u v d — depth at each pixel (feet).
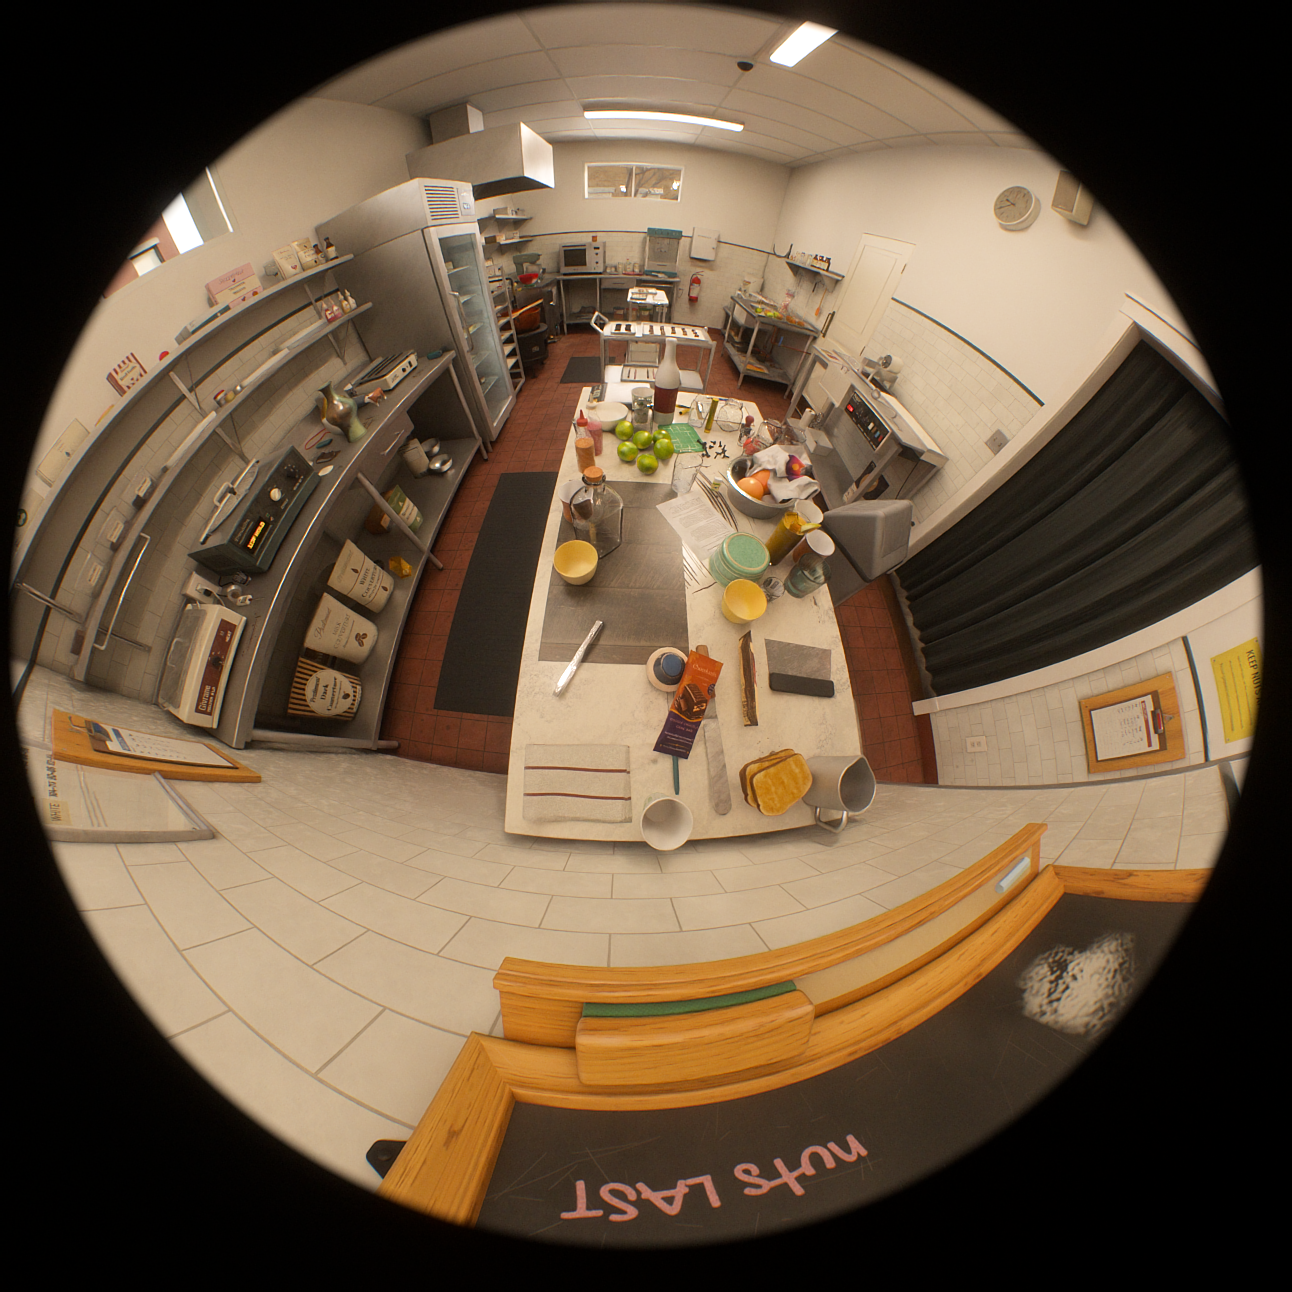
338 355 3.047
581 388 8.504
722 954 0.579
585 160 4.044
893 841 1.095
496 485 6.425
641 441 2.604
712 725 1.742
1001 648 3.301
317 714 2.853
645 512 2.391
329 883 0.560
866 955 0.313
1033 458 2.221
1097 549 1.416
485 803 2.182
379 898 0.611
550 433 7.325
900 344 3.909
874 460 5.723
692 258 8.518
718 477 2.437
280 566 2.050
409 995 0.287
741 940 0.635
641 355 8.155
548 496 6.289
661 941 0.666
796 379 8.520
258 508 1.732
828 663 1.943
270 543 1.972
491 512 6.052
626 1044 0.203
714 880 1.076
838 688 1.874
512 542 5.739
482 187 3.184
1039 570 2.549
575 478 2.533
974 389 2.660
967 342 2.361
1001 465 2.602
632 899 0.936
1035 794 0.829
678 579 2.145
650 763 1.646
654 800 1.309
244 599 1.813
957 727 3.652
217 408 1.302
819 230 4.425
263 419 2.135
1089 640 1.639
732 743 1.710
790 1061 0.174
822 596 2.171
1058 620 2.166
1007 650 3.214
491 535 5.795
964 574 4.078
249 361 1.455
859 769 1.384
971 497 3.362
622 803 1.527
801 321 6.456
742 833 1.495
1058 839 0.385
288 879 0.457
